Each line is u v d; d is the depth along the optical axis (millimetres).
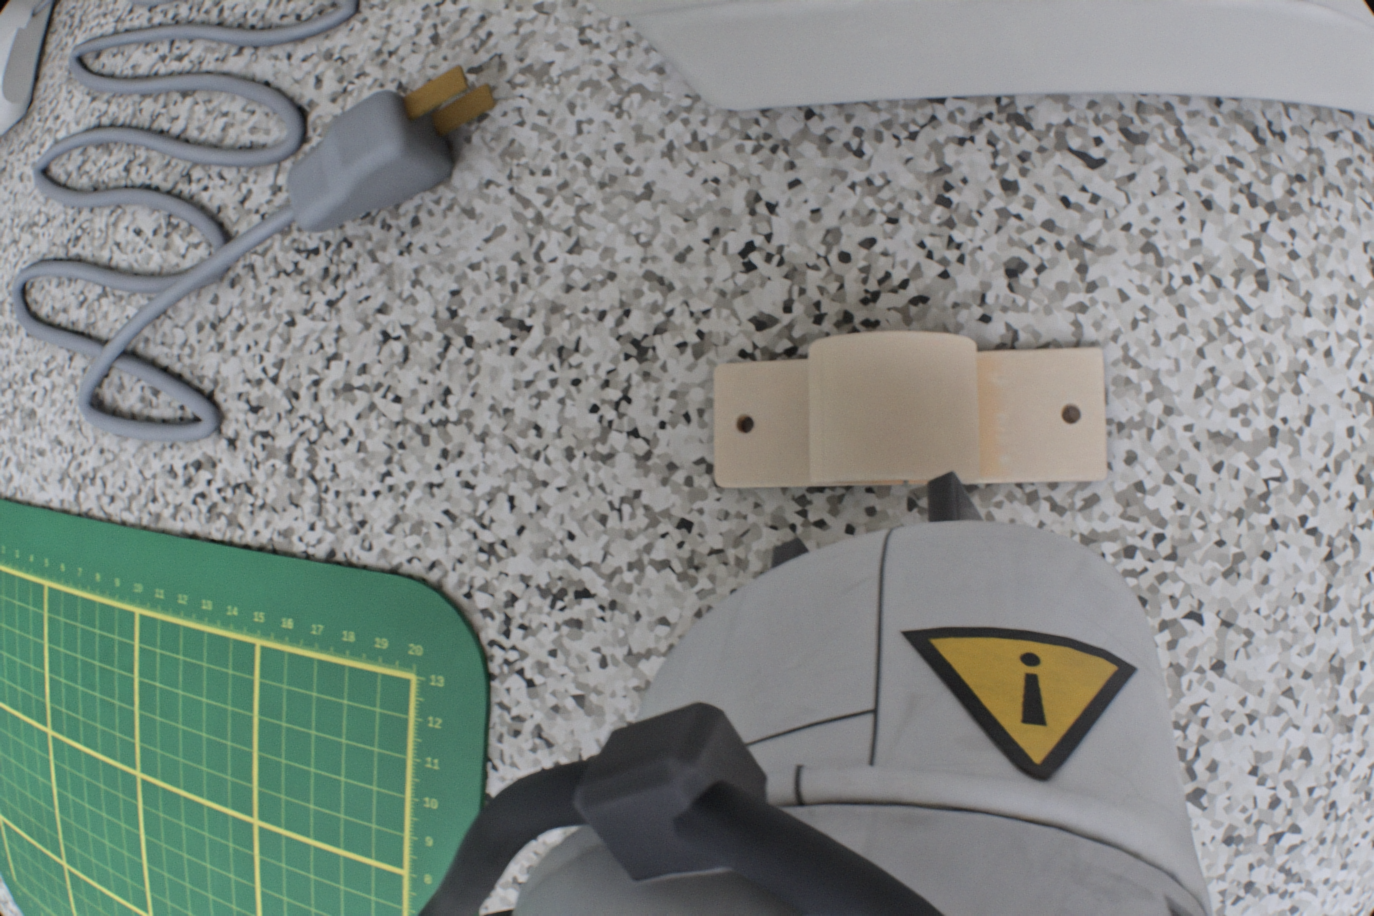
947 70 188
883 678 109
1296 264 188
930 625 114
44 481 306
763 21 172
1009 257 209
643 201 237
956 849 79
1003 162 210
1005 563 121
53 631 298
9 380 317
